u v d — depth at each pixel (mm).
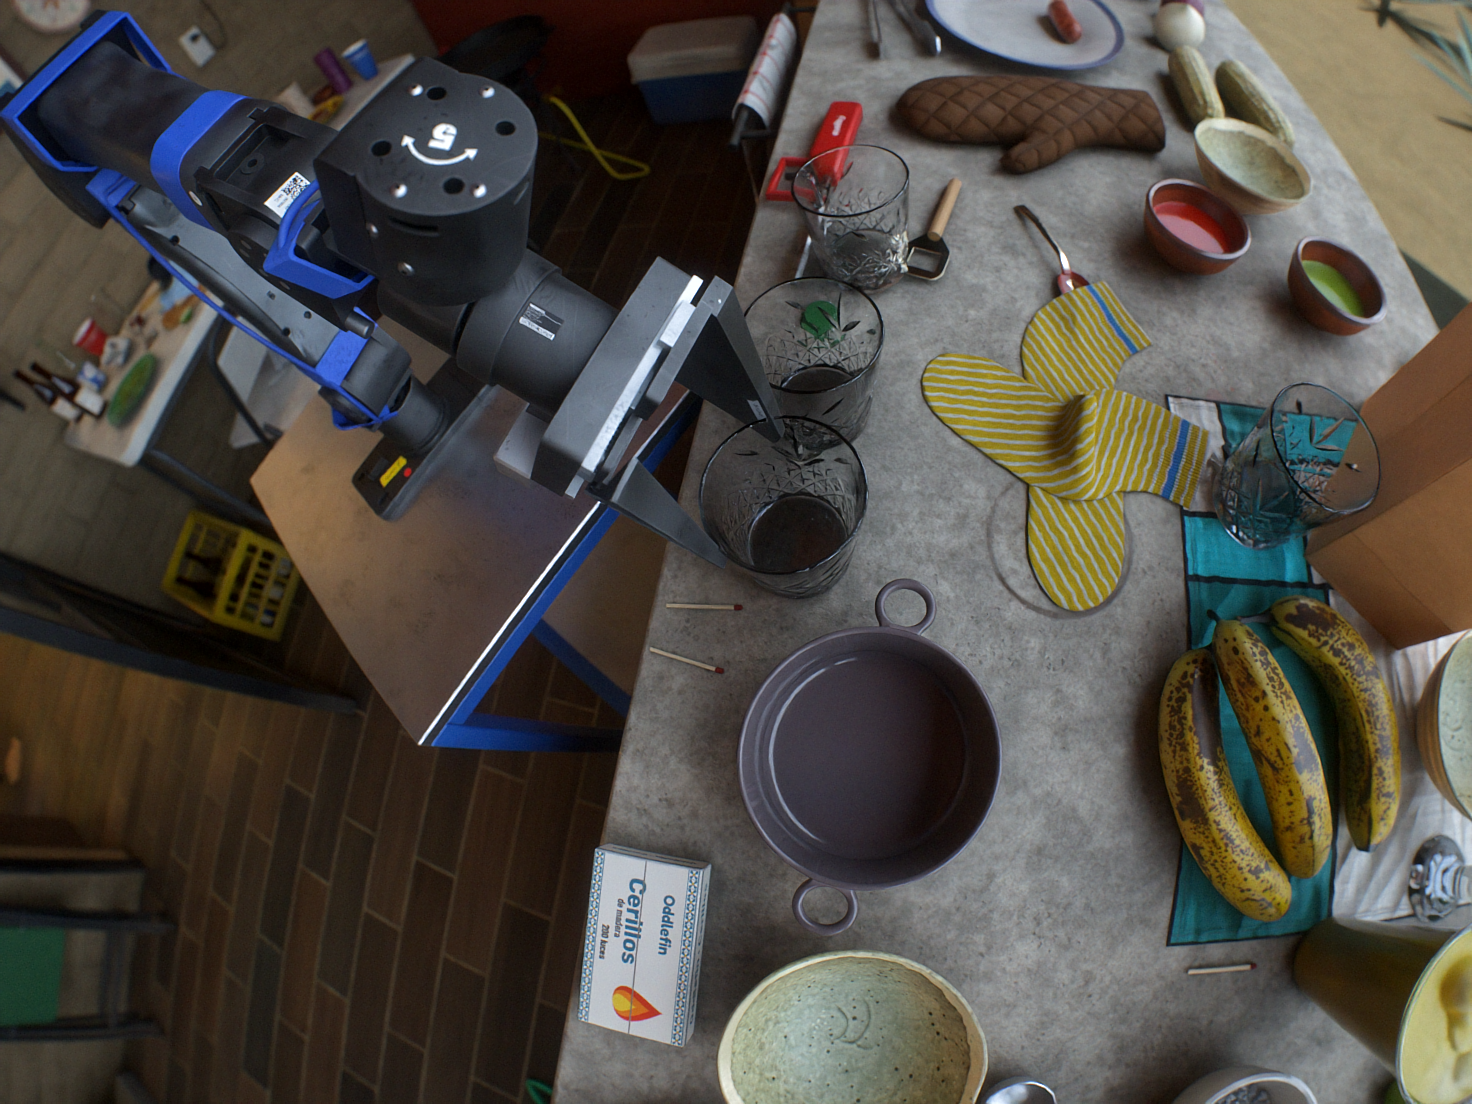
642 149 2118
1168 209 421
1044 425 376
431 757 1209
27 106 139
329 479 529
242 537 1293
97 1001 781
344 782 1200
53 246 889
